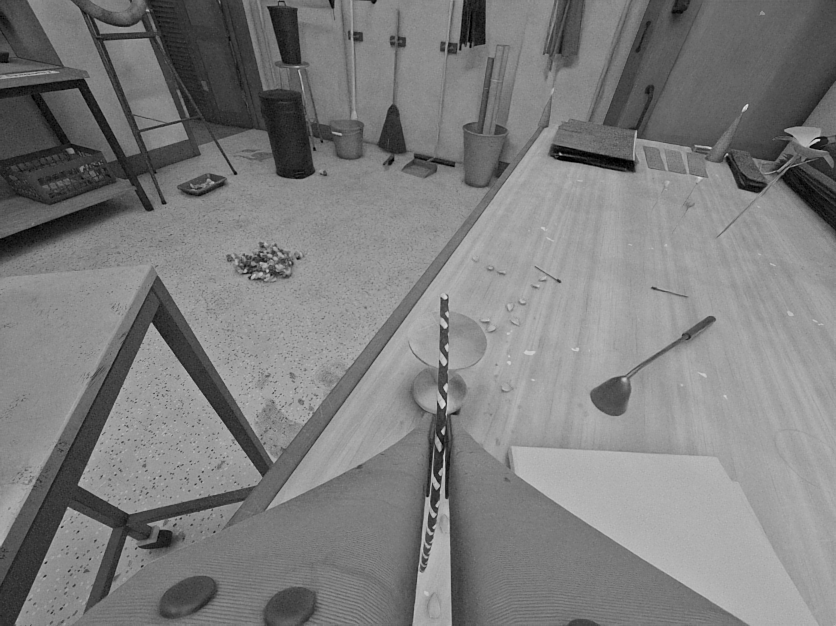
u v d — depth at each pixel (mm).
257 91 3314
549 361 361
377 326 1578
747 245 572
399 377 335
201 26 3055
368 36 2869
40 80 1598
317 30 2858
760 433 312
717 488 255
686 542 228
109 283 379
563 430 303
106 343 318
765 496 271
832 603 223
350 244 2073
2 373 289
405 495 58
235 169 2799
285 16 2587
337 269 1881
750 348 393
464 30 2347
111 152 2417
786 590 212
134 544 924
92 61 2179
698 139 1046
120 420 1177
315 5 2747
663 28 894
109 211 2196
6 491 224
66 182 2021
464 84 2793
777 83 927
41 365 297
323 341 1492
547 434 300
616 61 2211
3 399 271
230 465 1089
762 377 362
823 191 702
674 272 500
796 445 306
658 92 985
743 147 1041
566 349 375
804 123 955
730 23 867
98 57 2198
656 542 227
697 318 426
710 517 240
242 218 2227
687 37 902
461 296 432
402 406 312
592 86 2340
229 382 1313
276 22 2613
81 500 678
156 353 1394
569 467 261
